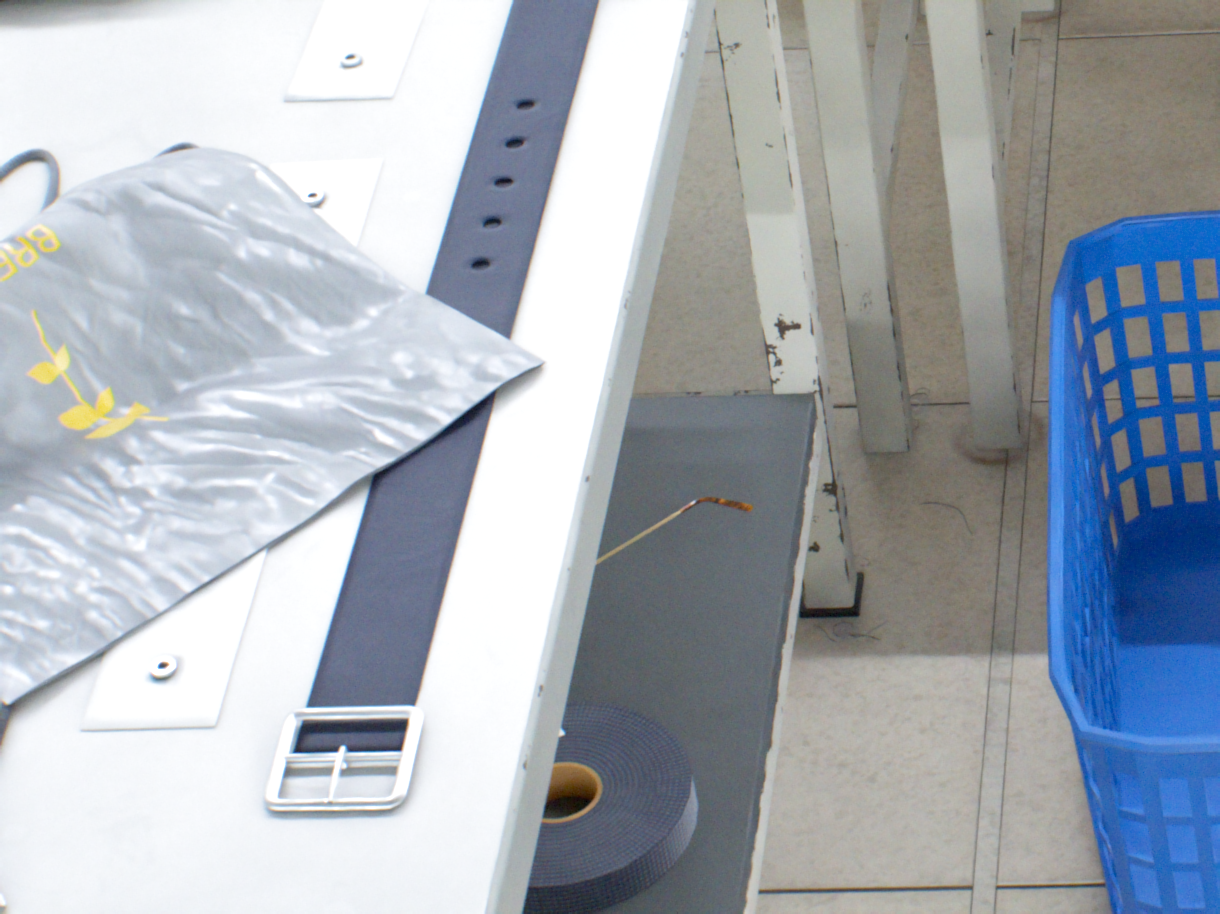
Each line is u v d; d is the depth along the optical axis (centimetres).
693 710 216.4
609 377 145.0
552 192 155.4
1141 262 245.1
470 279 150.2
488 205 154.5
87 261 144.8
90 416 143.6
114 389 144.4
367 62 164.7
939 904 229.7
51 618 133.8
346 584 135.3
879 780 239.1
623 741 211.0
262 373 145.7
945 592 253.7
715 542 228.8
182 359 145.8
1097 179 293.0
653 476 234.5
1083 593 228.3
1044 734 241.6
